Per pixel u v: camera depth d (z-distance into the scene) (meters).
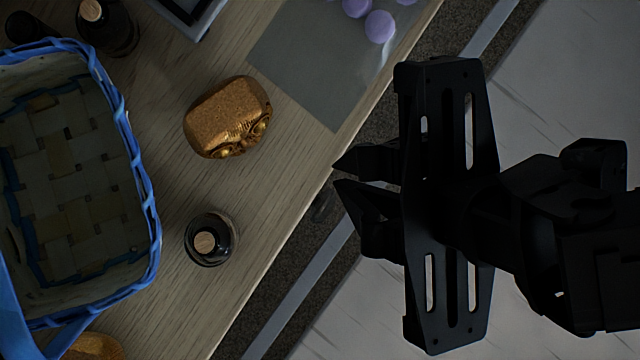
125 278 0.671
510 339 0.744
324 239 1.522
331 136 0.743
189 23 0.689
